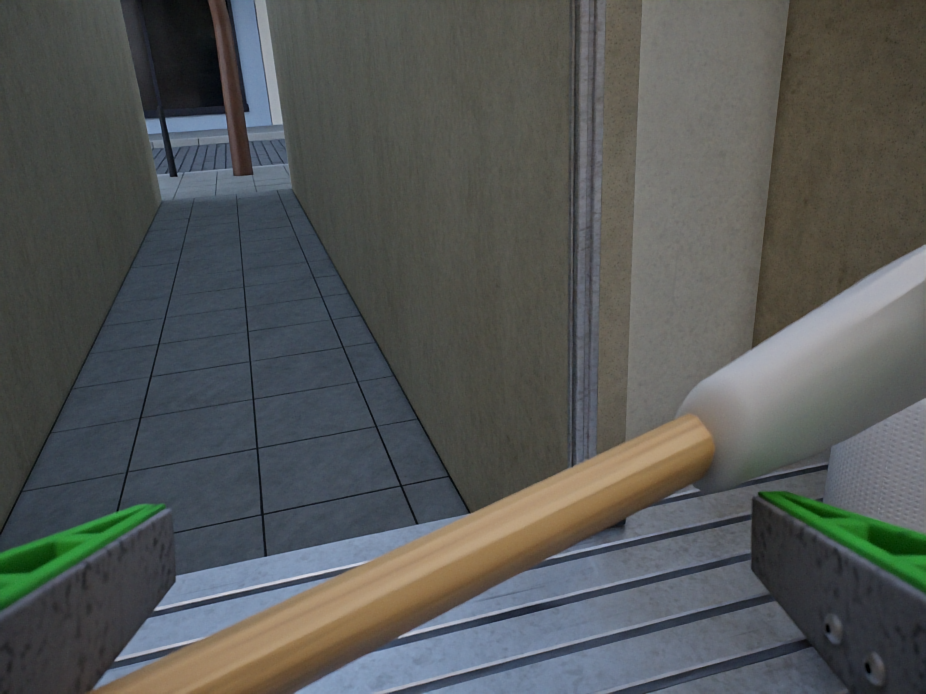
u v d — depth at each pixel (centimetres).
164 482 224.1
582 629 54.0
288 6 476.9
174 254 503.5
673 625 55.1
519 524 8.8
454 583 8.6
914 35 83.8
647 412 118.3
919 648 6.7
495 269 146.4
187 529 200.7
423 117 183.3
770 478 71.9
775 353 8.7
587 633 53.6
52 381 272.9
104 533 9.0
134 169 567.0
